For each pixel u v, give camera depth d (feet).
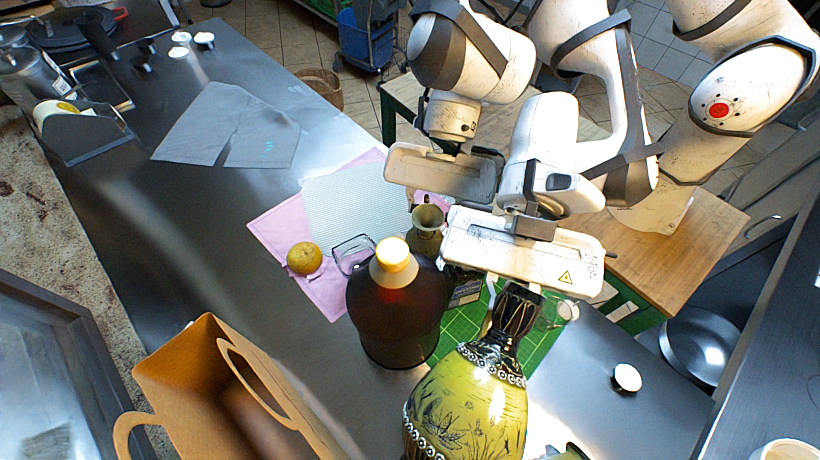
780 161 4.983
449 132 1.741
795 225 2.799
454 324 2.172
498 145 3.033
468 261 1.417
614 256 1.396
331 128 3.210
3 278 1.650
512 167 1.475
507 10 10.975
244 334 2.119
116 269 2.348
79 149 2.891
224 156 2.976
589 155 1.559
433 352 2.072
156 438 1.804
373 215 2.639
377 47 7.505
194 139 3.078
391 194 2.760
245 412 1.880
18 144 3.005
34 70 2.771
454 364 1.173
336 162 2.963
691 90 8.710
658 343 4.405
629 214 2.511
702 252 2.449
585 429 1.869
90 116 2.805
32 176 2.802
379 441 1.817
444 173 1.860
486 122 3.206
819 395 1.991
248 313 2.194
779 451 1.759
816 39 1.647
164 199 2.697
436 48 1.297
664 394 1.976
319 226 2.570
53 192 2.713
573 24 1.567
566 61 1.666
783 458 1.762
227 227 2.561
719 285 4.249
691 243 2.490
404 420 1.170
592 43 1.541
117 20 4.202
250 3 10.871
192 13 10.425
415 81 3.551
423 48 1.321
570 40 1.577
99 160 2.918
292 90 3.528
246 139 3.092
